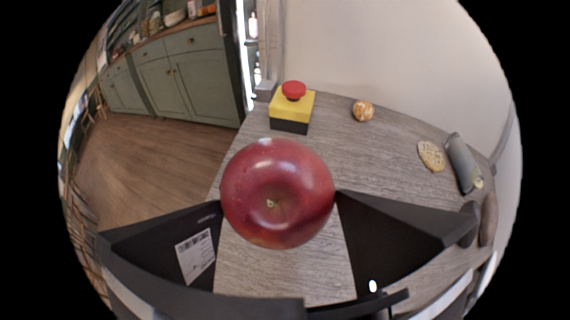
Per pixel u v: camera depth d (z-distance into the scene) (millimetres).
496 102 130
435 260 184
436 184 265
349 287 180
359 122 341
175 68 849
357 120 344
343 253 207
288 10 243
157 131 1341
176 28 584
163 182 1066
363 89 358
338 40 278
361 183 265
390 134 328
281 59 334
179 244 60
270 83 344
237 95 719
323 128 326
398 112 374
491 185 257
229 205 98
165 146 1244
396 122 352
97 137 1337
